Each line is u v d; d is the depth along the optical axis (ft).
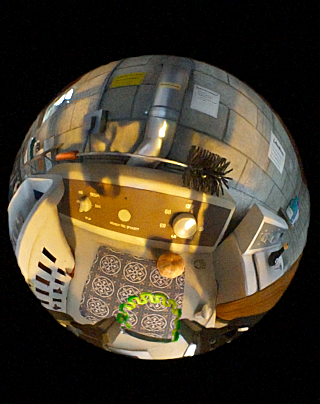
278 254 0.559
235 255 1.081
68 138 1.090
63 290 0.311
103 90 0.556
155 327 0.369
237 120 0.786
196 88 0.590
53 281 0.231
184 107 0.882
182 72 0.270
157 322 0.414
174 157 1.396
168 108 0.689
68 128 0.939
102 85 0.469
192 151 0.617
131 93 0.736
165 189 0.738
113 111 0.931
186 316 0.468
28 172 1.293
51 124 0.624
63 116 0.669
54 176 0.337
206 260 0.926
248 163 1.202
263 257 0.833
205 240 0.894
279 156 0.732
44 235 0.248
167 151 1.075
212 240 0.896
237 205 1.789
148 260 0.853
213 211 0.783
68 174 0.688
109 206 0.790
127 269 0.750
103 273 0.662
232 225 2.175
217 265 1.409
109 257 0.789
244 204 1.748
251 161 1.161
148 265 0.816
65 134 1.007
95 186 0.729
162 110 0.711
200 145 1.227
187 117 0.983
